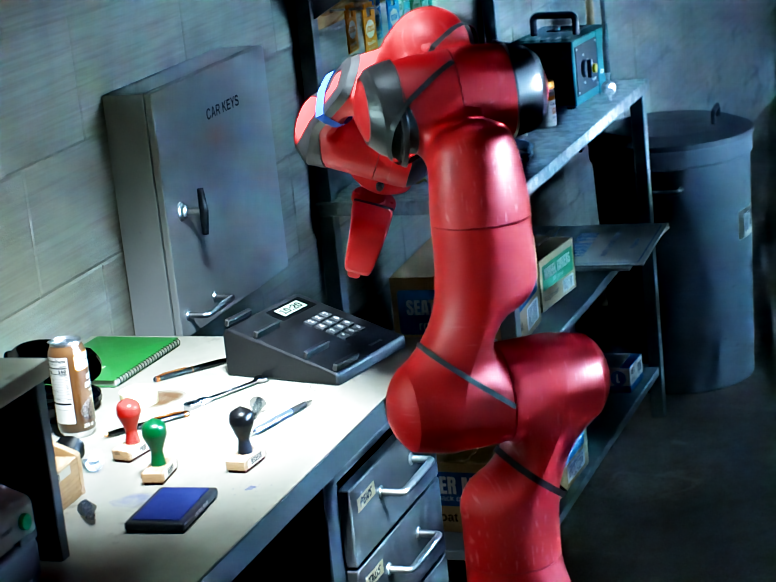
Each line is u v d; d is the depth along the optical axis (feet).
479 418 7.051
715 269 17.707
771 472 15.966
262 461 8.419
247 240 11.830
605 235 16.762
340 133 8.374
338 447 8.526
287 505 8.007
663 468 16.300
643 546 14.803
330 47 13.893
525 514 7.187
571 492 14.738
